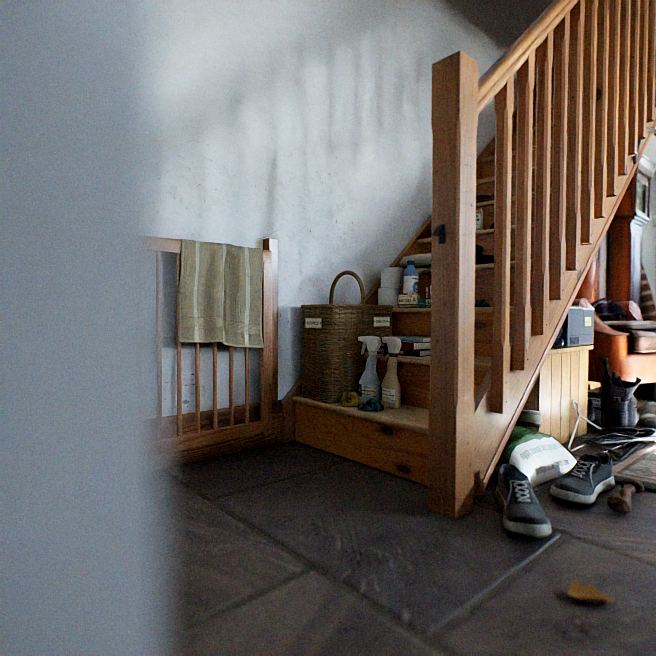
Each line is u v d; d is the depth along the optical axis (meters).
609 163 2.019
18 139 0.115
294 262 2.016
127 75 0.131
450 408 1.236
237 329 1.728
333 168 2.153
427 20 2.594
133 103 0.133
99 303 0.128
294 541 1.110
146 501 0.138
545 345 1.684
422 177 2.596
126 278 0.132
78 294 0.124
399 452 1.560
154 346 0.138
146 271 0.136
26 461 0.117
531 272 1.859
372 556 1.043
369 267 2.329
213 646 0.758
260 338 1.807
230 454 1.803
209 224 1.746
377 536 1.138
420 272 2.252
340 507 1.308
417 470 1.504
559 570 0.989
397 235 2.466
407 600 0.883
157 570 0.140
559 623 0.816
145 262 0.136
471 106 1.237
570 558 1.038
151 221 0.137
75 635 0.126
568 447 1.843
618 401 2.110
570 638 0.779
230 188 1.801
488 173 2.918
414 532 1.160
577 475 1.379
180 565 1.004
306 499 1.364
